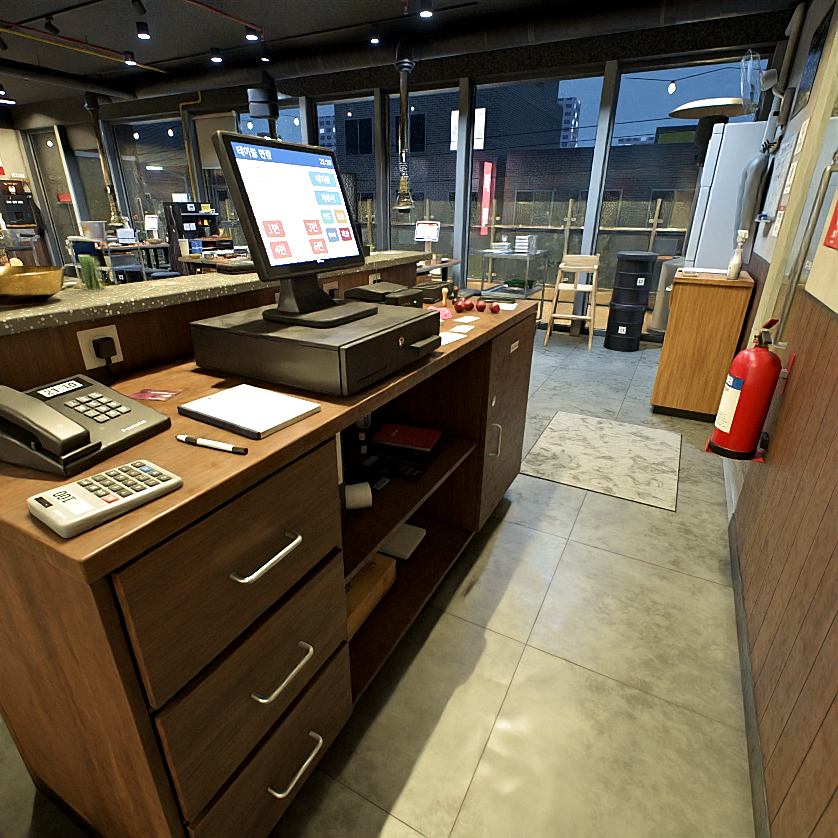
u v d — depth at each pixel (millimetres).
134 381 1047
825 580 998
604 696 1361
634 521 2127
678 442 2843
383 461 1577
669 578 1799
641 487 2378
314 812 1094
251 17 4353
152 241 7231
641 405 3392
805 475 1260
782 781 994
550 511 2192
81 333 998
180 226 6289
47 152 9017
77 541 547
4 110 8361
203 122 6628
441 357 1242
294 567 860
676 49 4044
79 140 8014
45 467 677
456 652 1492
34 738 963
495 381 1682
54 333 955
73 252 6193
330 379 944
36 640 725
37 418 677
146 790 724
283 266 1008
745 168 3473
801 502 1245
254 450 755
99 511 571
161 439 788
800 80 2842
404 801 1116
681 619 1619
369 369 989
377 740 1243
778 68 3800
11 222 8350
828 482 1096
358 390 969
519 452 2204
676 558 1903
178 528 621
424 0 3911
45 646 714
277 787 951
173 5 4107
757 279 2824
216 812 800
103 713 693
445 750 1221
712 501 2278
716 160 3746
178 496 633
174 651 656
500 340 1643
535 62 4543
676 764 1195
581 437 2895
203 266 5328
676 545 1977
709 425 3085
